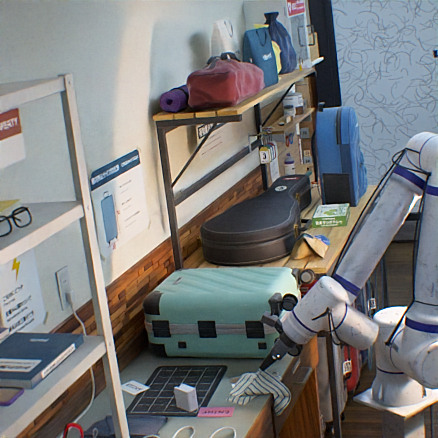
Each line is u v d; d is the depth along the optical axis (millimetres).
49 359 1986
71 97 1999
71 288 2828
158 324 3075
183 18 3783
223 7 4264
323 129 4047
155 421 2641
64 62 2828
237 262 3467
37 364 1965
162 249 3467
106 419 2688
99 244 2982
